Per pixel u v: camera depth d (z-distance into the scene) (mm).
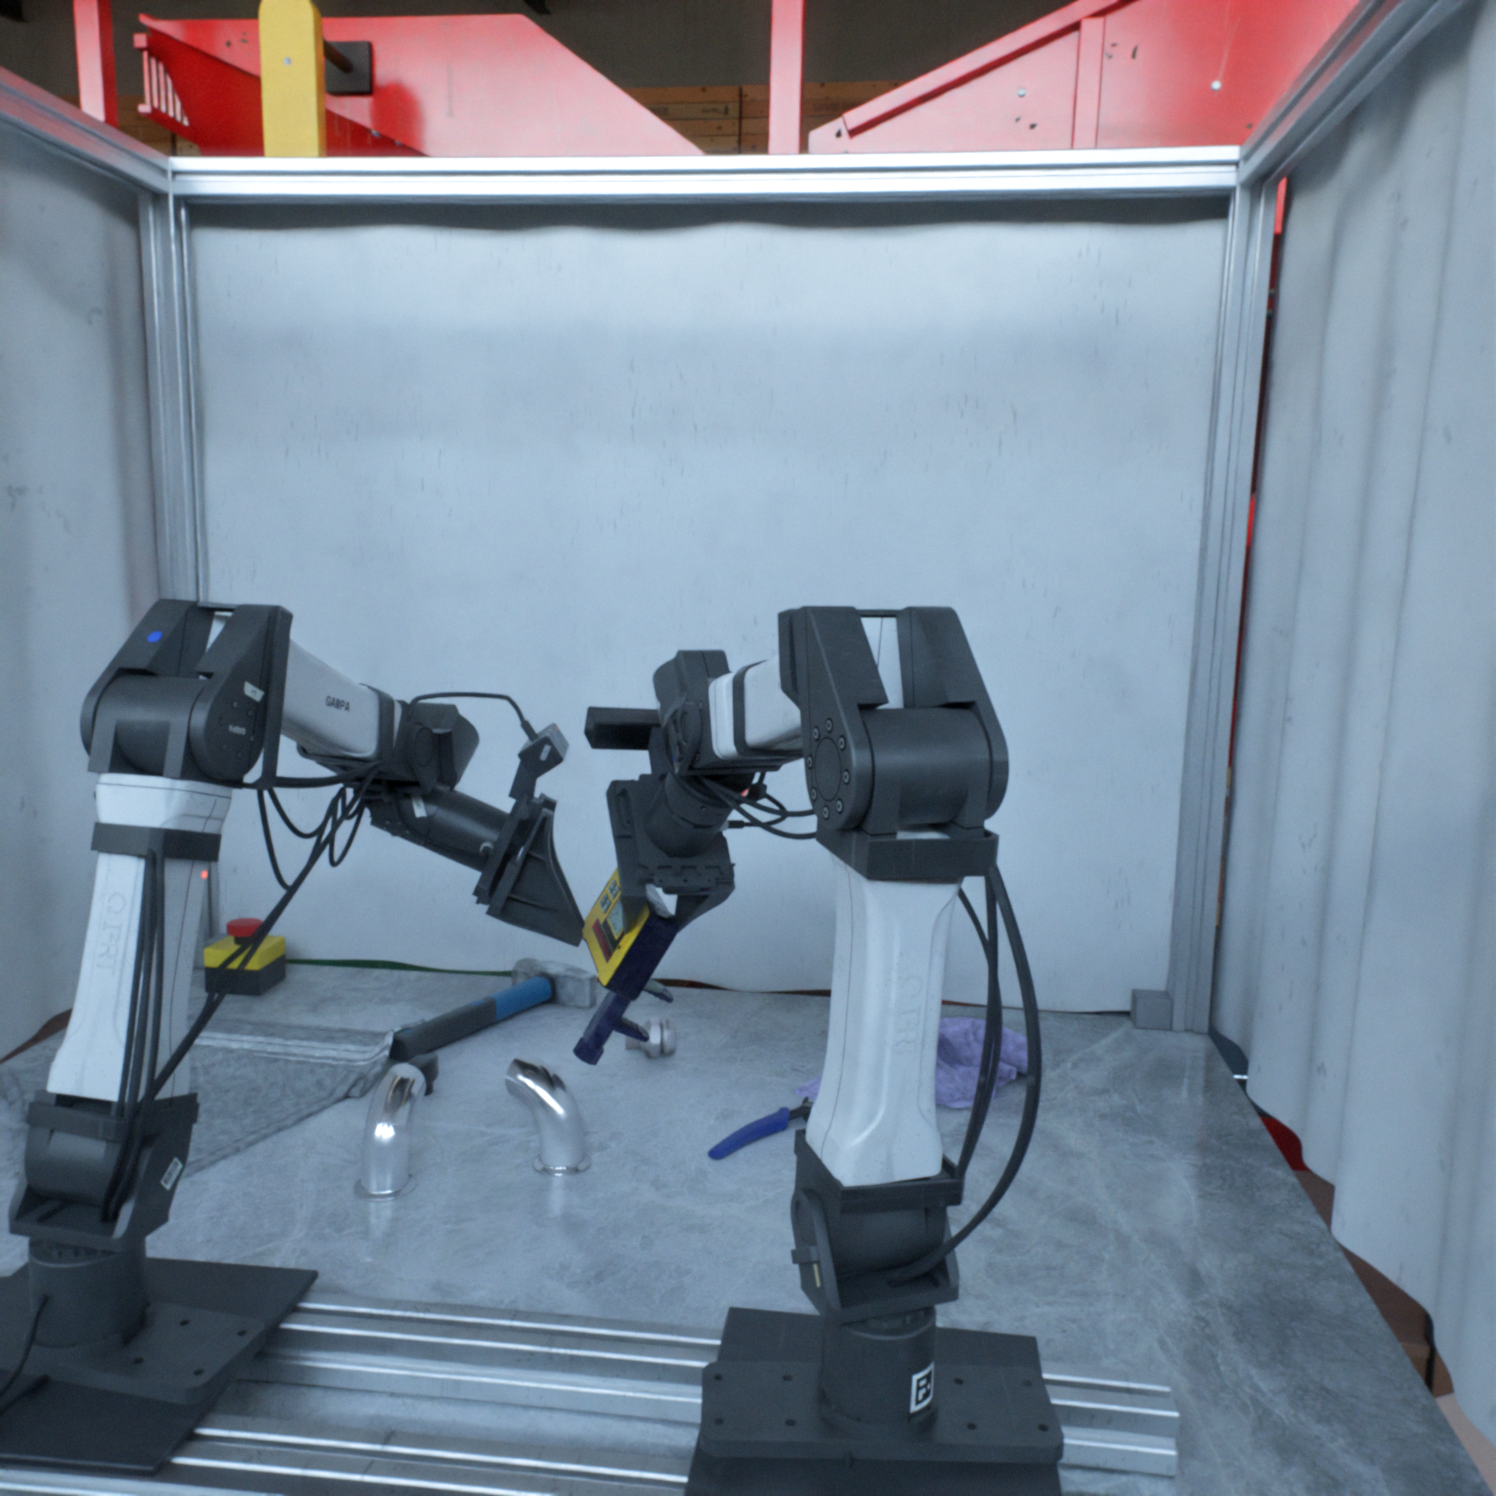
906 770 680
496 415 1604
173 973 843
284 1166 1164
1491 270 914
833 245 1525
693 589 1603
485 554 1628
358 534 1648
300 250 1603
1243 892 1491
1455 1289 911
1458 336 947
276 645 883
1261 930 1431
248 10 14532
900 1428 738
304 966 1704
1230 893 1517
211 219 1607
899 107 2576
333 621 1670
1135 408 1511
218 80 2991
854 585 1584
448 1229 1063
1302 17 2481
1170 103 2532
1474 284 932
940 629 734
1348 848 1146
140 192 1545
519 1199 1113
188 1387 774
